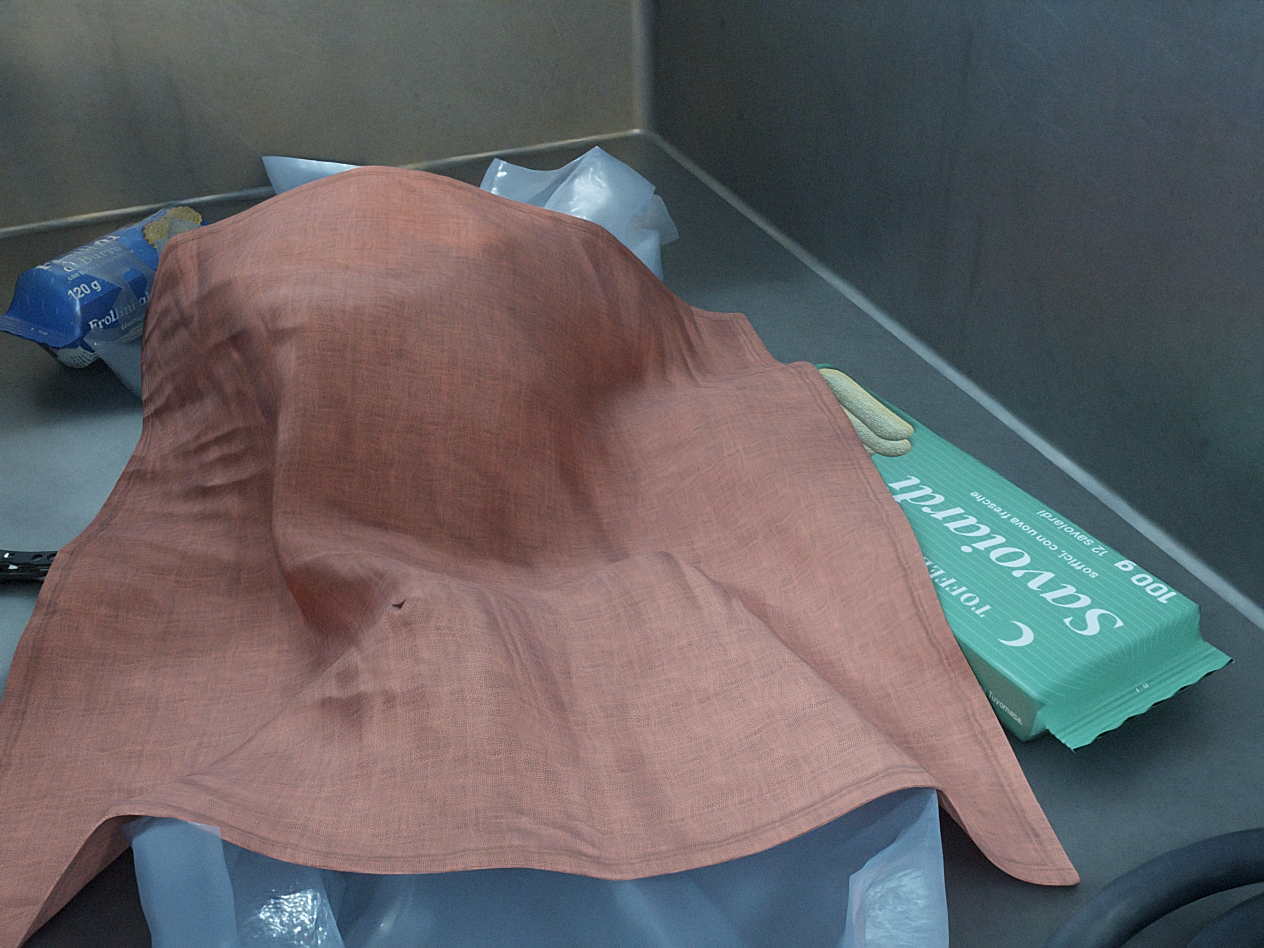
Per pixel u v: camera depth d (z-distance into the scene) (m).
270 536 0.530
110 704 0.466
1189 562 0.526
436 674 0.398
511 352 0.549
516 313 0.565
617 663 0.438
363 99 0.873
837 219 0.738
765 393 0.587
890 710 0.457
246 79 0.836
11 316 0.665
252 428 0.549
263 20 0.821
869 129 0.684
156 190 0.851
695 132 0.895
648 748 0.412
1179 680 0.449
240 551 0.532
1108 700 0.442
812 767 0.387
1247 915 0.368
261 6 0.816
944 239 0.642
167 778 0.436
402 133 0.896
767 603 0.505
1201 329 0.495
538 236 0.614
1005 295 0.606
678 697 0.428
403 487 0.521
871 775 0.375
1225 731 0.449
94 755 0.445
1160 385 0.523
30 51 0.778
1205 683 0.469
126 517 0.561
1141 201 0.509
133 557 0.521
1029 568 0.481
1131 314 0.529
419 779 0.378
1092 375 0.561
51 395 0.655
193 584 0.518
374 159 0.898
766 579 0.517
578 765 0.399
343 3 0.834
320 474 0.505
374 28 0.851
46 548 0.547
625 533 0.548
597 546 0.541
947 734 0.446
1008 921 0.385
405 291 0.539
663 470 0.570
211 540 0.535
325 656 0.472
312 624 0.485
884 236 0.694
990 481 0.529
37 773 0.439
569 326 0.593
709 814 0.386
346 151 0.888
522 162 0.925
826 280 0.755
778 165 0.790
